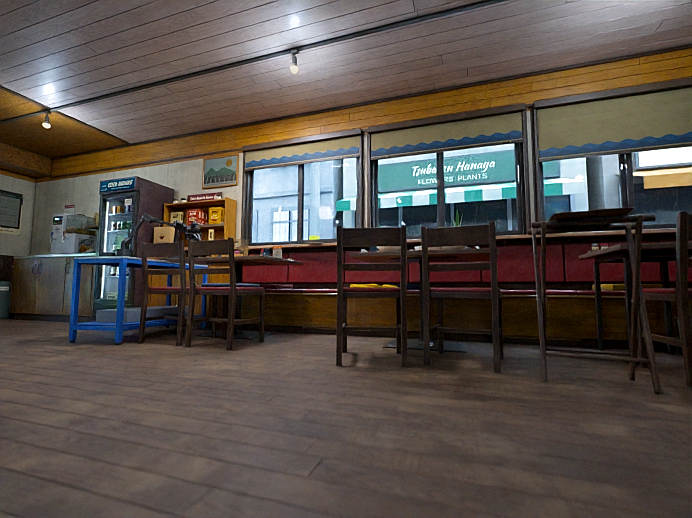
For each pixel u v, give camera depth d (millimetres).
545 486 744
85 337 2938
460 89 3396
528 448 922
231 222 4042
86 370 1769
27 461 842
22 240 5251
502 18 2551
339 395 1372
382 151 3582
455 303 2818
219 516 642
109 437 979
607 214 1477
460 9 2446
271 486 740
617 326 2450
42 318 4373
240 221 4117
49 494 708
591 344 2515
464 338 2800
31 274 4436
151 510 659
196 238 2916
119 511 655
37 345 2524
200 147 4408
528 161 3138
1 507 666
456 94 3405
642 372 1775
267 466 823
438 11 2489
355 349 2412
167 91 3516
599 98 2952
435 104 3465
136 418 1122
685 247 1542
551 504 682
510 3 2416
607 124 2946
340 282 1945
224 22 2600
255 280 3916
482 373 1740
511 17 2541
